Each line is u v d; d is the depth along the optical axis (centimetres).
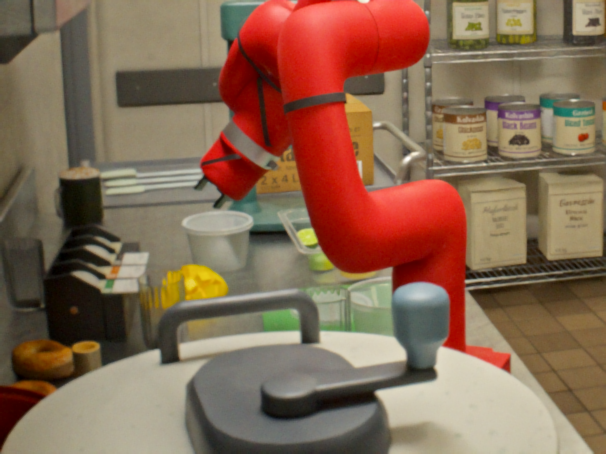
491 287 431.0
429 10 371.9
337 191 104.2
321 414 57.2
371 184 253.7
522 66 433.2
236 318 154.5
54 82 263.2
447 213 111.8
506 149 394.9
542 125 419.6
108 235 166.1
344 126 105.2
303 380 58.6
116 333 143.7
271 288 167.7
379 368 60.4
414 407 63.7
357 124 250.7
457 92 427.6
